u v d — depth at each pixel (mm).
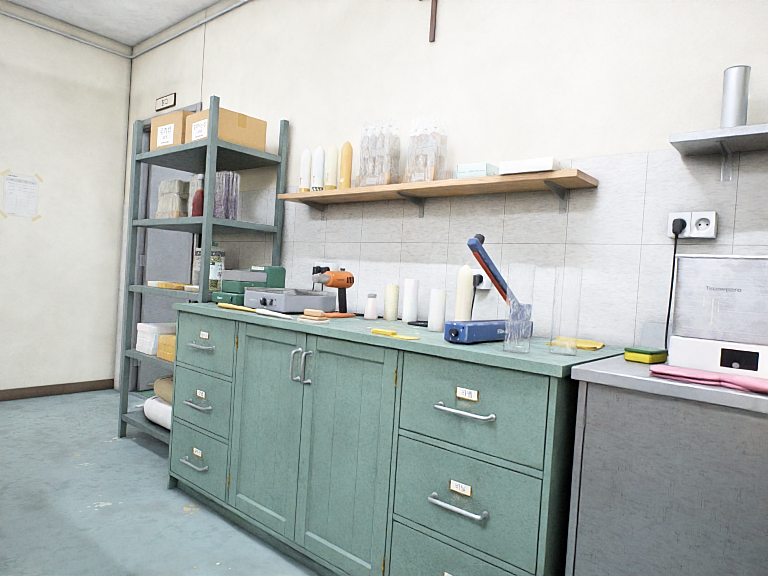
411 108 2344
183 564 1822
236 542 1991
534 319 1937
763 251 1496
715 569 1053
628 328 1725
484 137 2099
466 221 2138
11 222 3667
